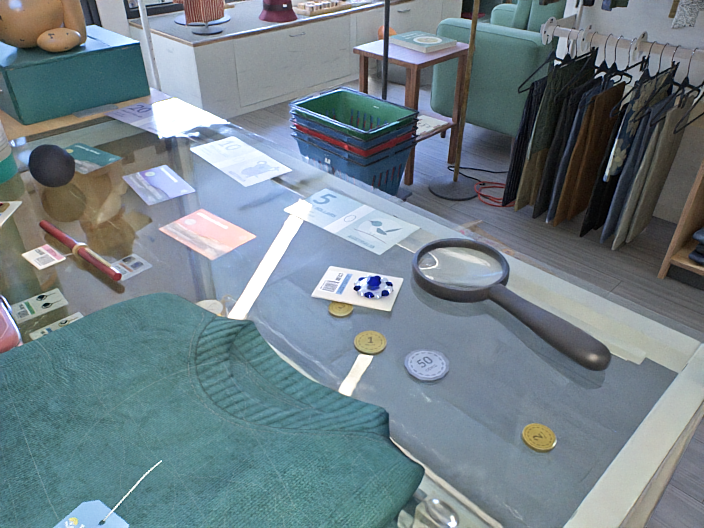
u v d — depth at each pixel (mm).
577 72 2149
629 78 2270
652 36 2155
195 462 311
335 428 343
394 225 577
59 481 297
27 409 334
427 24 4284
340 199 622
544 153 2280
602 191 2141
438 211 2463
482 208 2483
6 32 775
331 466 310
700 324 1855
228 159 708
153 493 292
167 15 3560
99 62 831
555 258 2165
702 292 1993
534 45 2504
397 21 4045
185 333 406
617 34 2237
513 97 2664
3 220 583
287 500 291
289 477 302
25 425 324
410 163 2595
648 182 2010
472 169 2802
